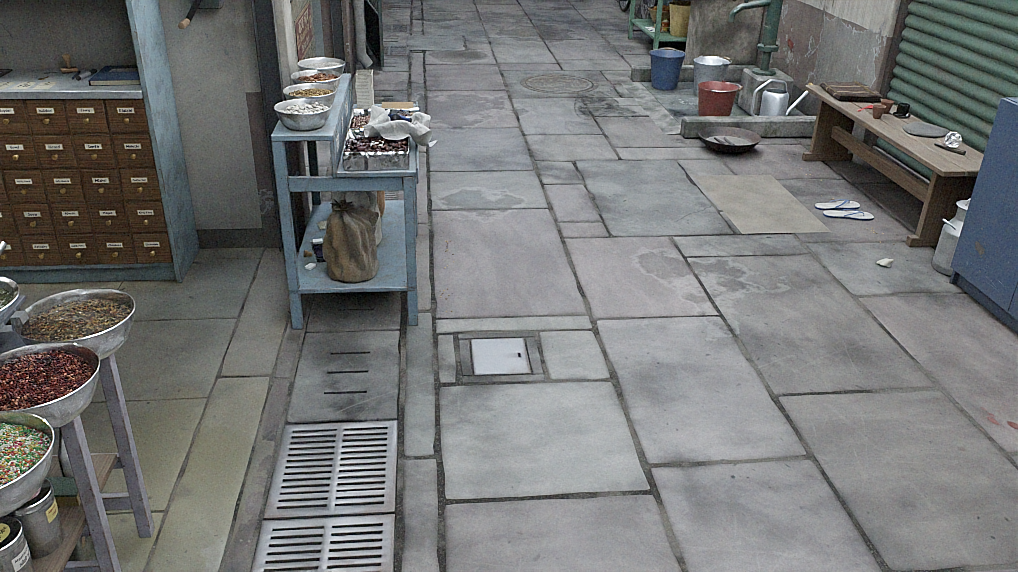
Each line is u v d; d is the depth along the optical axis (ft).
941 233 12.803
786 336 11.073
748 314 11.578
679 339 10.933
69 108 10.694
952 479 8.605
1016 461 8.893
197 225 12.825
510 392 9.792
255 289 11.875
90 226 11.460
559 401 9.659
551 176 16.239
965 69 14.636
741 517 8.042
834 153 17.358
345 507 8.029
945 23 15.133
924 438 9.198
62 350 5.842
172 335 10.731
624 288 12.169
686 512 8.087
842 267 12.949
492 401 9.624
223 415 9.268
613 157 17.326
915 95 16.101
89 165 11.061
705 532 7.854
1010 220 11.124
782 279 12.548
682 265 12.886
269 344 10.591
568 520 7.951
